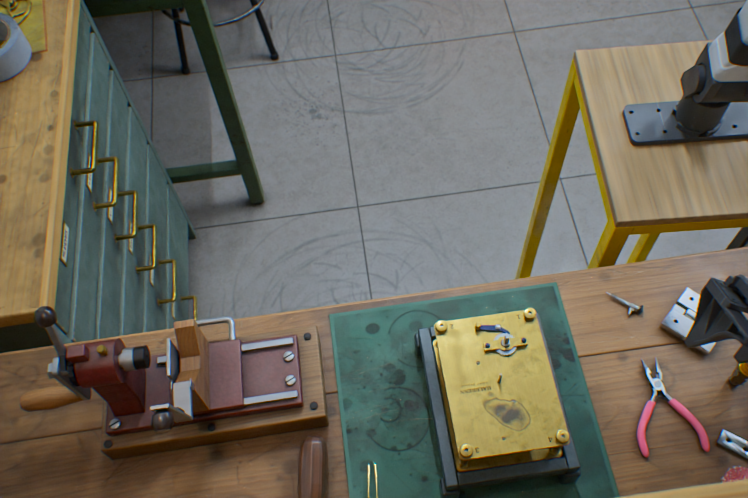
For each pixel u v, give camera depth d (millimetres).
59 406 863
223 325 989
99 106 1411
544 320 975
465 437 798
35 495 888
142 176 1641
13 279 1011
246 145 1929
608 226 1071
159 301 1624
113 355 788
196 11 1544
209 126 2319
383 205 2154
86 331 1185
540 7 2528
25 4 1272
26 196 1078
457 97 2346
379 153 2247
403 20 2520
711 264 1010
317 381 904
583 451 890
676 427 903
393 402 927
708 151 1082
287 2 2579
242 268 2065
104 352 779
